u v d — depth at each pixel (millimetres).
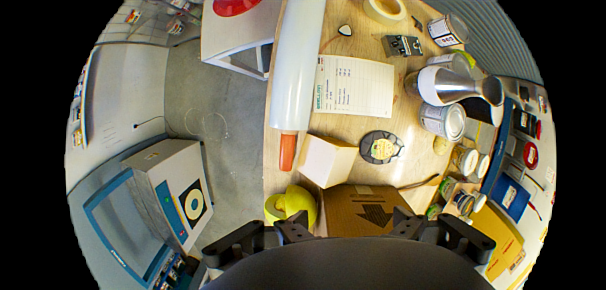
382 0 221
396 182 454
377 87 340
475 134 1230
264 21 316
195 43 883
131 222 642
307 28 221
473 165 978
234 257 62
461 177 1317
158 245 970
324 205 350
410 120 375
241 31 325
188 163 1042
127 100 557
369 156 410
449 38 196
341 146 321
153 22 390
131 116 664
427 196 484
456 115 253
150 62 671
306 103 294
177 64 943
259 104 1175
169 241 822
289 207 361
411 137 394
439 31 208
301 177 443
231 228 1748
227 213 1640
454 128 266
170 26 521
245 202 1564
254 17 306
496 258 720
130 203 675
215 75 1048
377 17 243
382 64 314
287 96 274
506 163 1088
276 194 457
